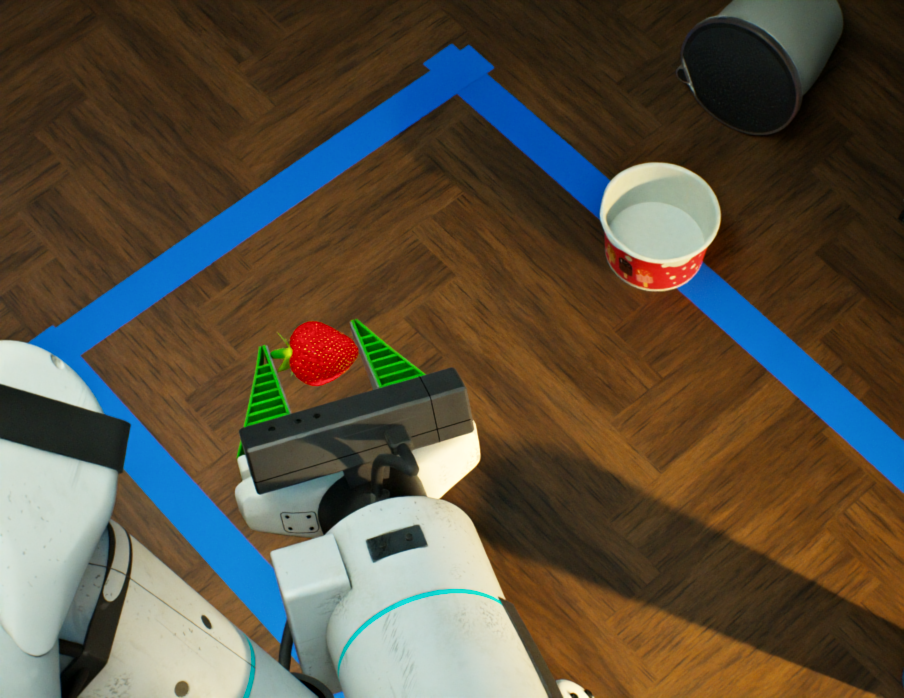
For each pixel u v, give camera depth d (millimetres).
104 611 849
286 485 1010
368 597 961
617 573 1287
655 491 1319
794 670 1250
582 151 1467
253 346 1381
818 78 1503
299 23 1535
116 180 1457
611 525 1306
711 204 1385
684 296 1399
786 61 1394
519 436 1341
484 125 1481
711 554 1294
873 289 1402
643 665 1253
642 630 1266
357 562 978
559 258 1417
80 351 1379
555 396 1358
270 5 1545
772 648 1258
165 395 1360
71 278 1412
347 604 969
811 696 1240
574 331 1385
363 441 1010
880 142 1471
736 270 1411
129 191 1452
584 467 1329
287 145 1472
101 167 1464
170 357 1376
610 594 1280
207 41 1527
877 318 1389
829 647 1258
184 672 878
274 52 1520
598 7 1542
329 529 1036
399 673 923
